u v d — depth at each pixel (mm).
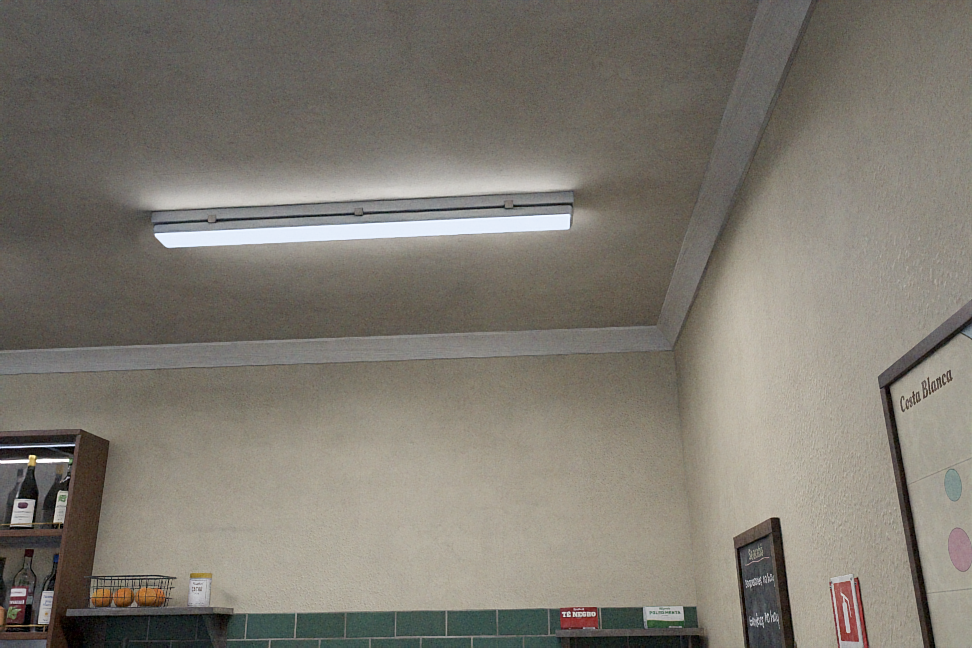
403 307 3393
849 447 1552
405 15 1786
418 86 2019
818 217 1677
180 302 3308
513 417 3632
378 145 2261
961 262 1107
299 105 2085
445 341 3714
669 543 3416
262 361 3783
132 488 3657
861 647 1515
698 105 2108
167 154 2289
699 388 3089
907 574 1316
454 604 3403
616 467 3530
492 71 1969
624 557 3412
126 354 3811
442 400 3680
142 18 1783
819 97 1643
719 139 2230
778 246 1972
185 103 2071
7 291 3179
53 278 3070
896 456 1297
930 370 1187
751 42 1861
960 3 1084
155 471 3674
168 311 3398
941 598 1180
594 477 3524
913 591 1296
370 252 2897
